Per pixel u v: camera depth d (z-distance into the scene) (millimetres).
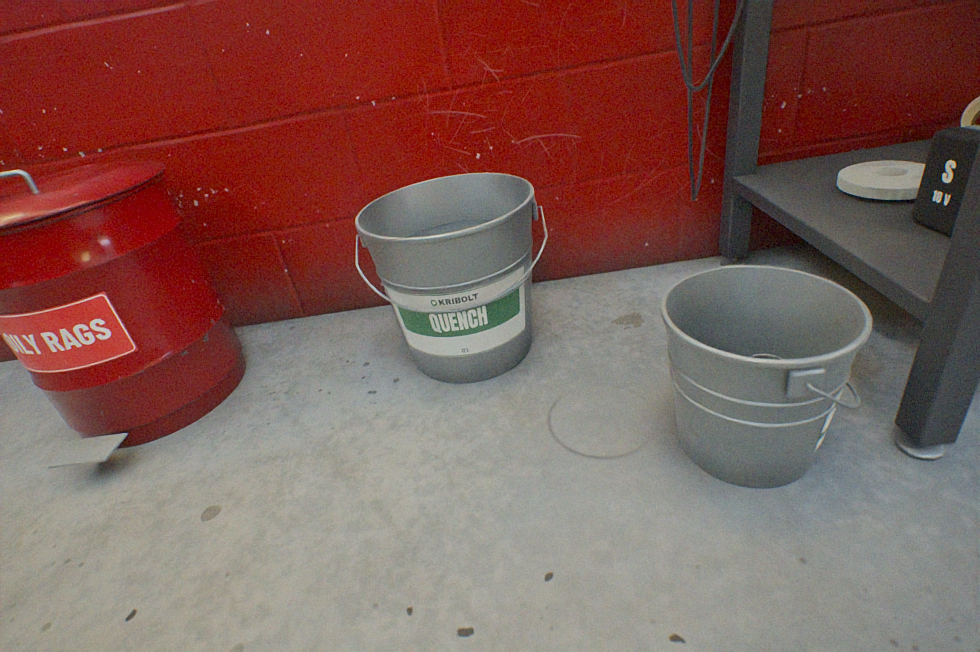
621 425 699
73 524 704
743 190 887
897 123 935
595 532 568
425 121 925
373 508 646
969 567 477
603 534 565
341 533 621
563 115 923
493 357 809
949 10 848
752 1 785
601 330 899
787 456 548
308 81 891
